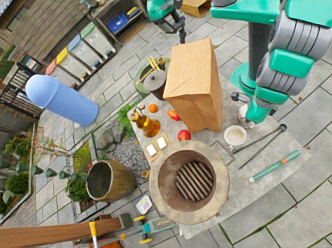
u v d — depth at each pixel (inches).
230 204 22.40
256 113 13.69
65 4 87.66
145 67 54.26
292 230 32.96
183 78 18.81
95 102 101.03
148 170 61.48
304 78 8.70
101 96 100.40
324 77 43.38
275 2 25.18
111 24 110.25
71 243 63.84
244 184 22.67
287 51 8.32
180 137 28.33
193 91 17.44
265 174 21.11
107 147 74.47
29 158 117.45
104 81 106.74
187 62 19.64
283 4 7.62
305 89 45.56
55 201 81.52
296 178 37.89
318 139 38.49
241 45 65.31
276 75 9.53
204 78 17.43
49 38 98.27
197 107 21.21
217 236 41.33
